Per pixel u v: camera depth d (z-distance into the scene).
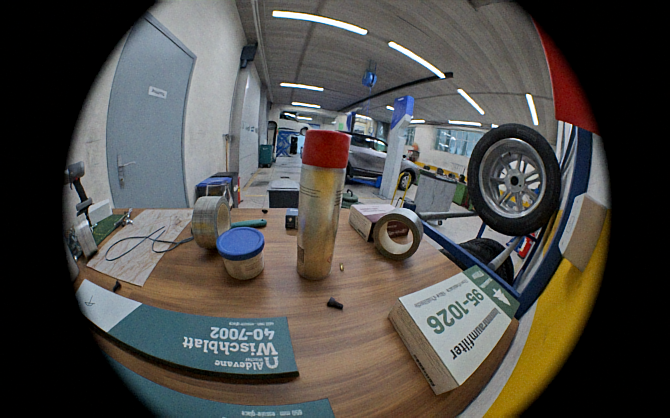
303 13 1.242
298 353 0.141
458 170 5.715
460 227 3.045
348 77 3.935
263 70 3.301
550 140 1.631
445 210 2.770
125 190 0.430
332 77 4.064
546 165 0.303
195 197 1.555
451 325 0.140
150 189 0.713
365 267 0.313
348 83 4.431
